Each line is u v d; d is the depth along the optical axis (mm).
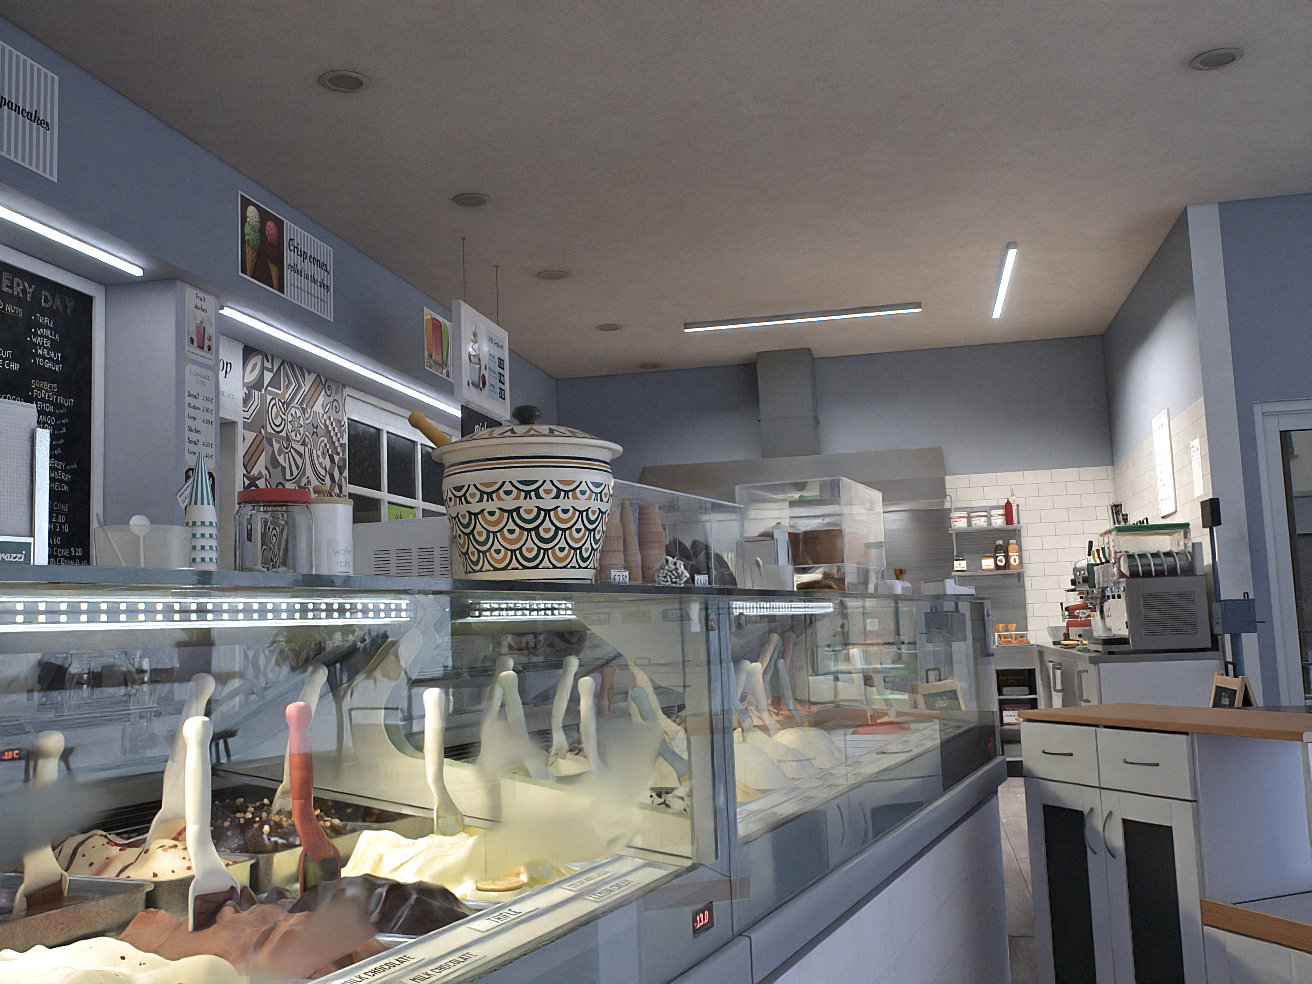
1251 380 6256
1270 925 2533
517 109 4907
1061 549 9235
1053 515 9271
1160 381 7335
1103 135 5415
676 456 9916
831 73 4695
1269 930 2535
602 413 10079
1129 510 8654
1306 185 6169
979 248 7014
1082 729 3055
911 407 9568
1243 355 6275
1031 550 9279
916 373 9585
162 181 4864
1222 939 2650
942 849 2865
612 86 4733
